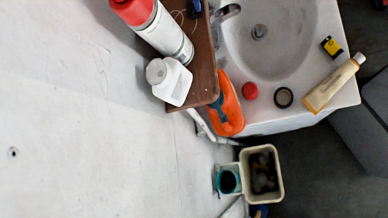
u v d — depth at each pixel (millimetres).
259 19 945
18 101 228
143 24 369
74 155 281
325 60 719
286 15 896
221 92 628
